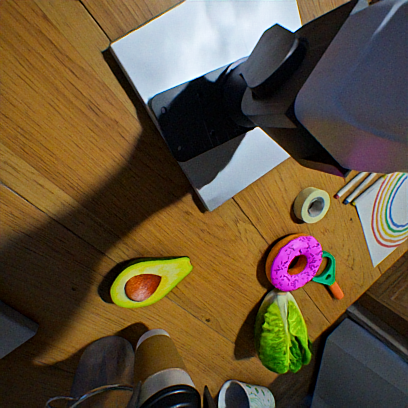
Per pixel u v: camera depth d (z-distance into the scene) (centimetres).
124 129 23.5
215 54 22.6
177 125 22.7
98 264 27.7
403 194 44.6
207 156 26.0
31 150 21.4
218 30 21.9
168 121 22.3
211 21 21.5
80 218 25.1
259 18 22.9
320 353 213.7
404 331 150.8
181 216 29.4
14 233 23.3
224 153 26.7
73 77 20.6
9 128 20.3
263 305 39.6
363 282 51.3
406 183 43.7
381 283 153.8
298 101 11.0
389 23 8.8
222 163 27.0
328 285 45.2
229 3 21.5
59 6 18.7
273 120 12.7
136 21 20.8
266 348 36.6
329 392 202.0
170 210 28.5
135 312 32.1
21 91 19.7
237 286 37.5
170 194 27.8
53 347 29.5
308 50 11.9
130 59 20.3
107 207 25.7
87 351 31.4
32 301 26.4
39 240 24.4
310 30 12.7
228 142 26.3
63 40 19.5
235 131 25.1
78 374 27.0
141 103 23.2
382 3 9.2
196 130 23.6
